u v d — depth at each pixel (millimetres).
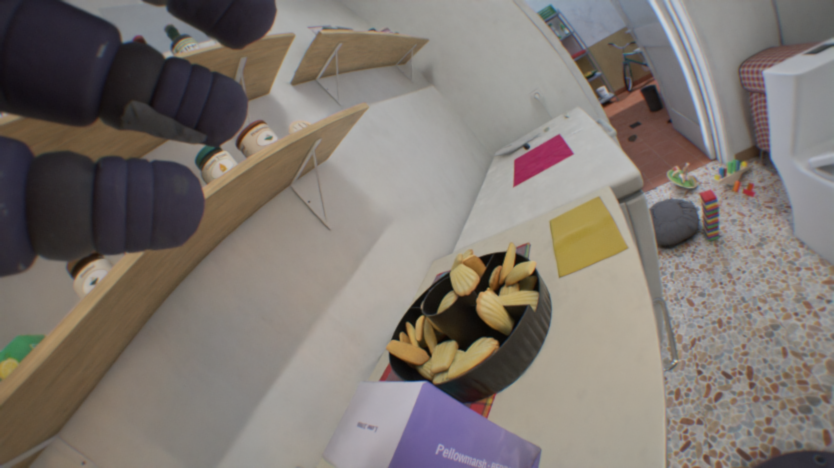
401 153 935
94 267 145
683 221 804
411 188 903
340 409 480
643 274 252
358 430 124
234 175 286
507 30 989
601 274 317
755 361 266
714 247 634
